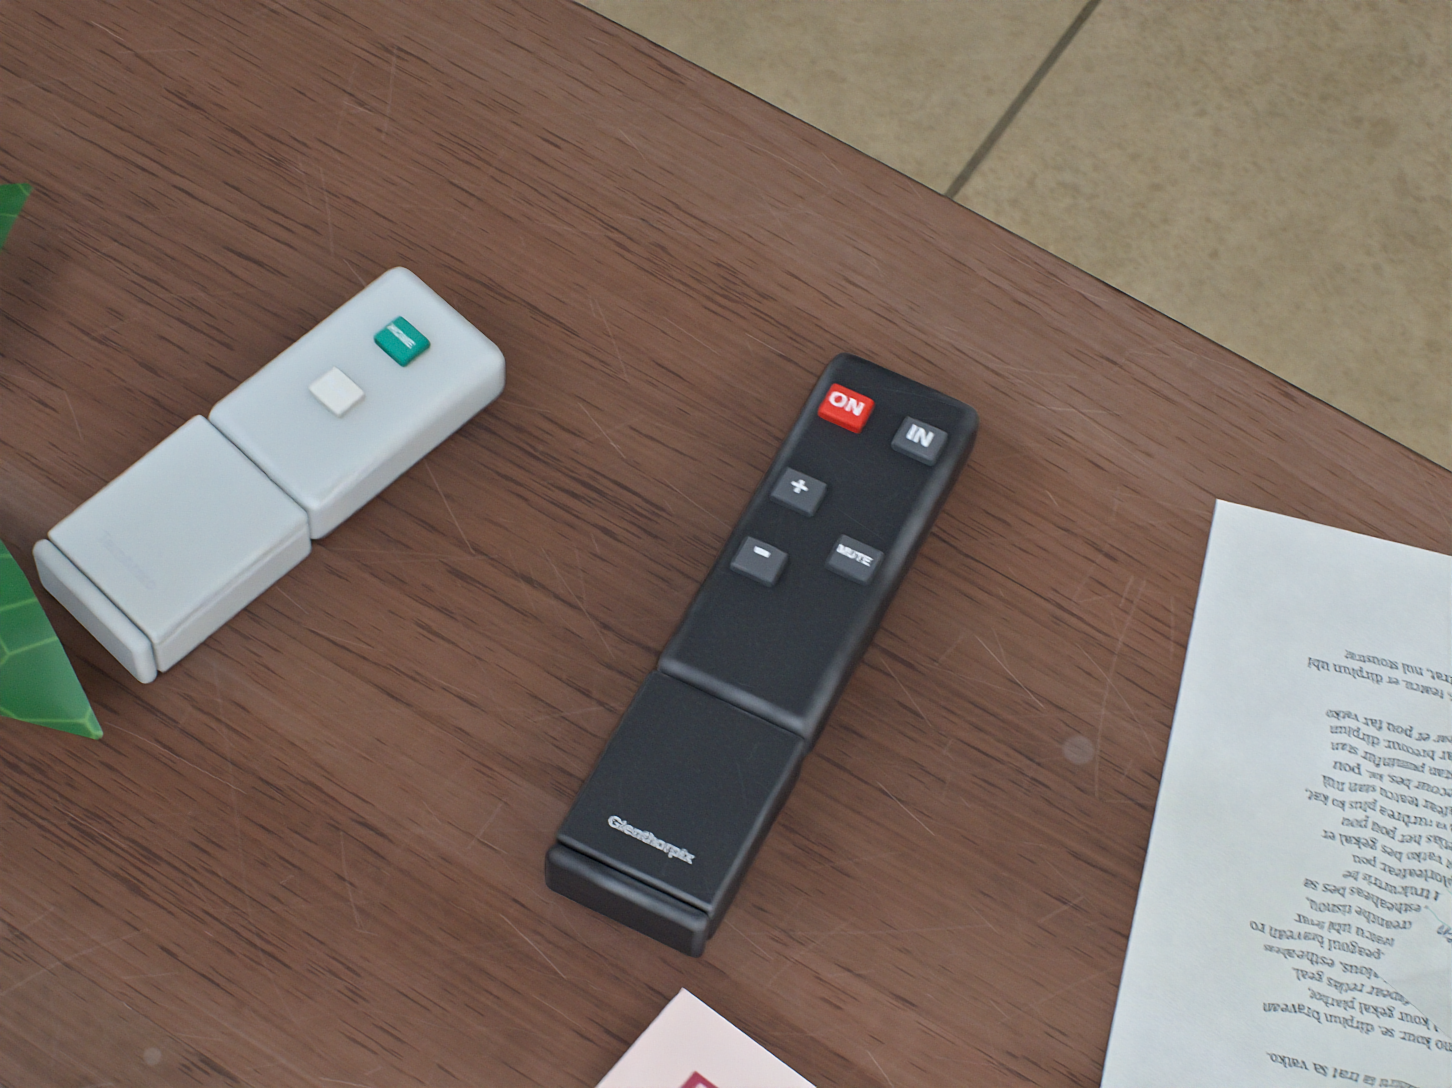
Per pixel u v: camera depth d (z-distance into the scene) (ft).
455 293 2.936
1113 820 2.706
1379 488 2.888
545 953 2.617
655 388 2.897
